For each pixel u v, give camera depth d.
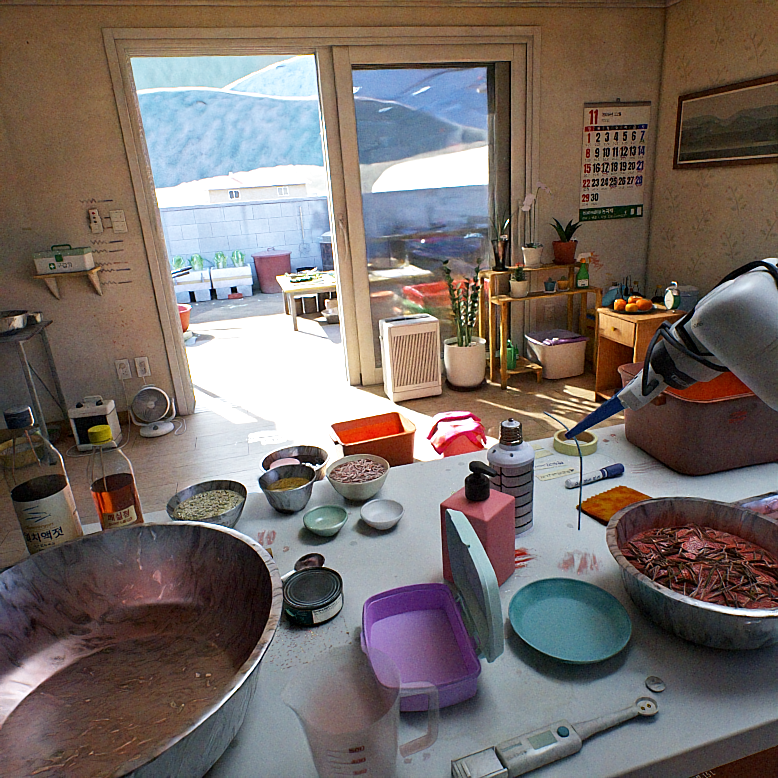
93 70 2.981
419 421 3.294
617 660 0.678
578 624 0.729
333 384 4.013
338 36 3.224
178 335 3.491
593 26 3.593
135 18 2.962
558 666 0.675
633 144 3.894
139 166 3.167
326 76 3.338
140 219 3.237
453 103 3.727
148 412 3.336
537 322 4.119
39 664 0.710
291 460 2.332
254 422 3.449
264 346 5.160
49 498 0.901
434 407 3.484
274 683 0.680
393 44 3.337
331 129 3.431
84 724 0.640
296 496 1.014
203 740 0.516
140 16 2.965
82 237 3.198
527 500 0.910
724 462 1.062
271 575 0.660
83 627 0.753
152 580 0.784
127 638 0.761
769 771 1.033
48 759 0.602
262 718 0.635
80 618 0.754
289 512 1.036
